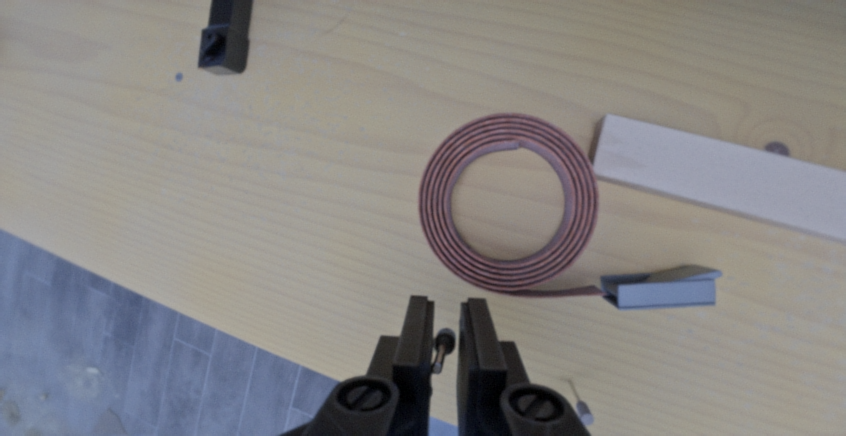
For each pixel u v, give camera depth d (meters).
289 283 0.253
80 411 1.370
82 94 0.292
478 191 0.228
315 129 0.249
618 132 0.193
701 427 0.203
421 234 0.235
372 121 0.241
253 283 0.259
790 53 0.192
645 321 0.209
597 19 0.213
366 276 0.242
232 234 0.262
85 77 0.291
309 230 0.250
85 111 0.291
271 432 1.195
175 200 0.272
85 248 0.291
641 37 0.208
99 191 0.288
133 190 0.280
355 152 0.243
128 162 0.281
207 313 0.267
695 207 0.204
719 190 0.183
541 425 0.054
